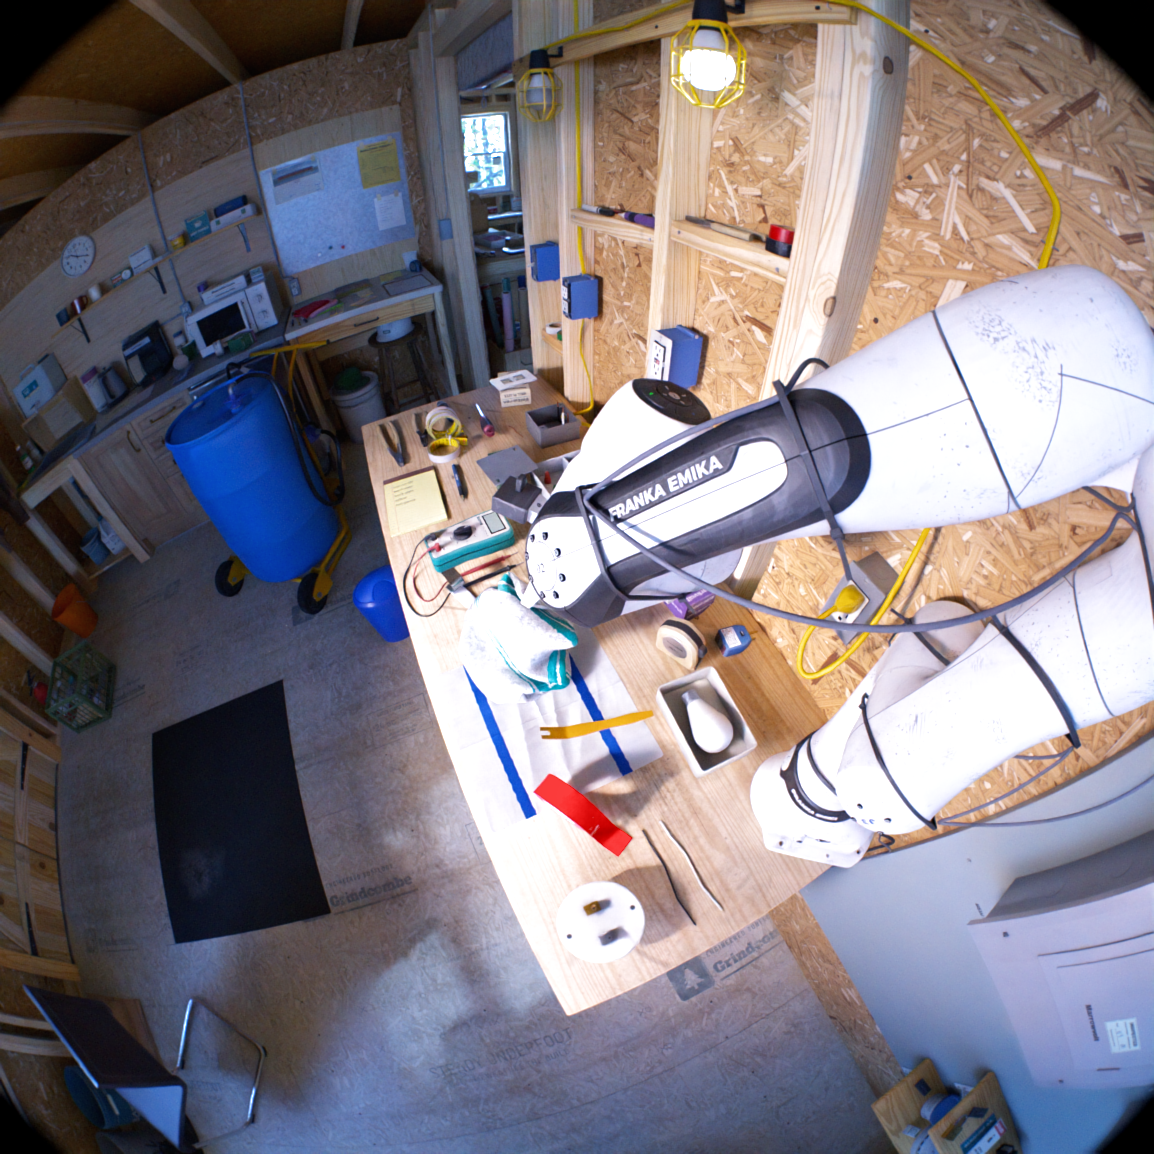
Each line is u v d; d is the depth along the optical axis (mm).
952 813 465
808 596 657
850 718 446
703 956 1122
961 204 206
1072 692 180
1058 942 195
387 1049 910
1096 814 232
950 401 143
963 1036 384
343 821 1370
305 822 1351
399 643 1791
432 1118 763
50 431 1513
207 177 1174
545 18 484
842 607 485
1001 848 365
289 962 1047
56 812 1155
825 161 304
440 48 848
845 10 117
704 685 738
